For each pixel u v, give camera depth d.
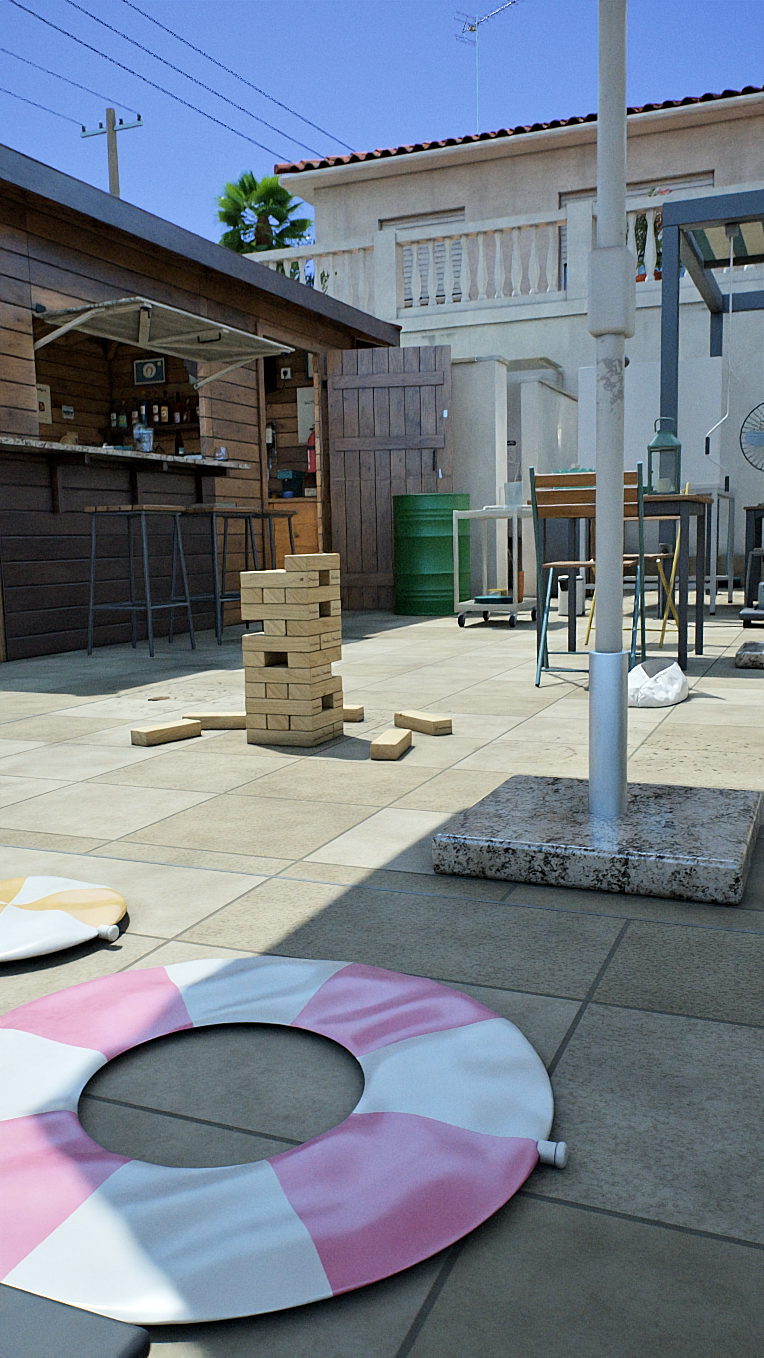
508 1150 0.951
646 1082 1.102
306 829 2.098
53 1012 1.257
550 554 9.811
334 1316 0.779
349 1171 0.924
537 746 2.878
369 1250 0.825
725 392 7.369
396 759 2.737
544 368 11.301
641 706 3.478
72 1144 0.981
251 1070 1.145
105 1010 1.246
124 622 6.204
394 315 12.076
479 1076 1.073
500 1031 1.175
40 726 3.371
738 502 10.931
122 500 6.145
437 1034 1.170
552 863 1.711
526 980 1.362
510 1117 1.002
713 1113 1.040
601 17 1.736
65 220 5.625
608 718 1.865
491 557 8.641
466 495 7.889
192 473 6.807
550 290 11.454
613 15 1.724
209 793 2.418
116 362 9.866
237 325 7.260
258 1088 1.107
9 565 5.316
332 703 3.045
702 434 7.194
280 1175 0.916
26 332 5.379
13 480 5.324
